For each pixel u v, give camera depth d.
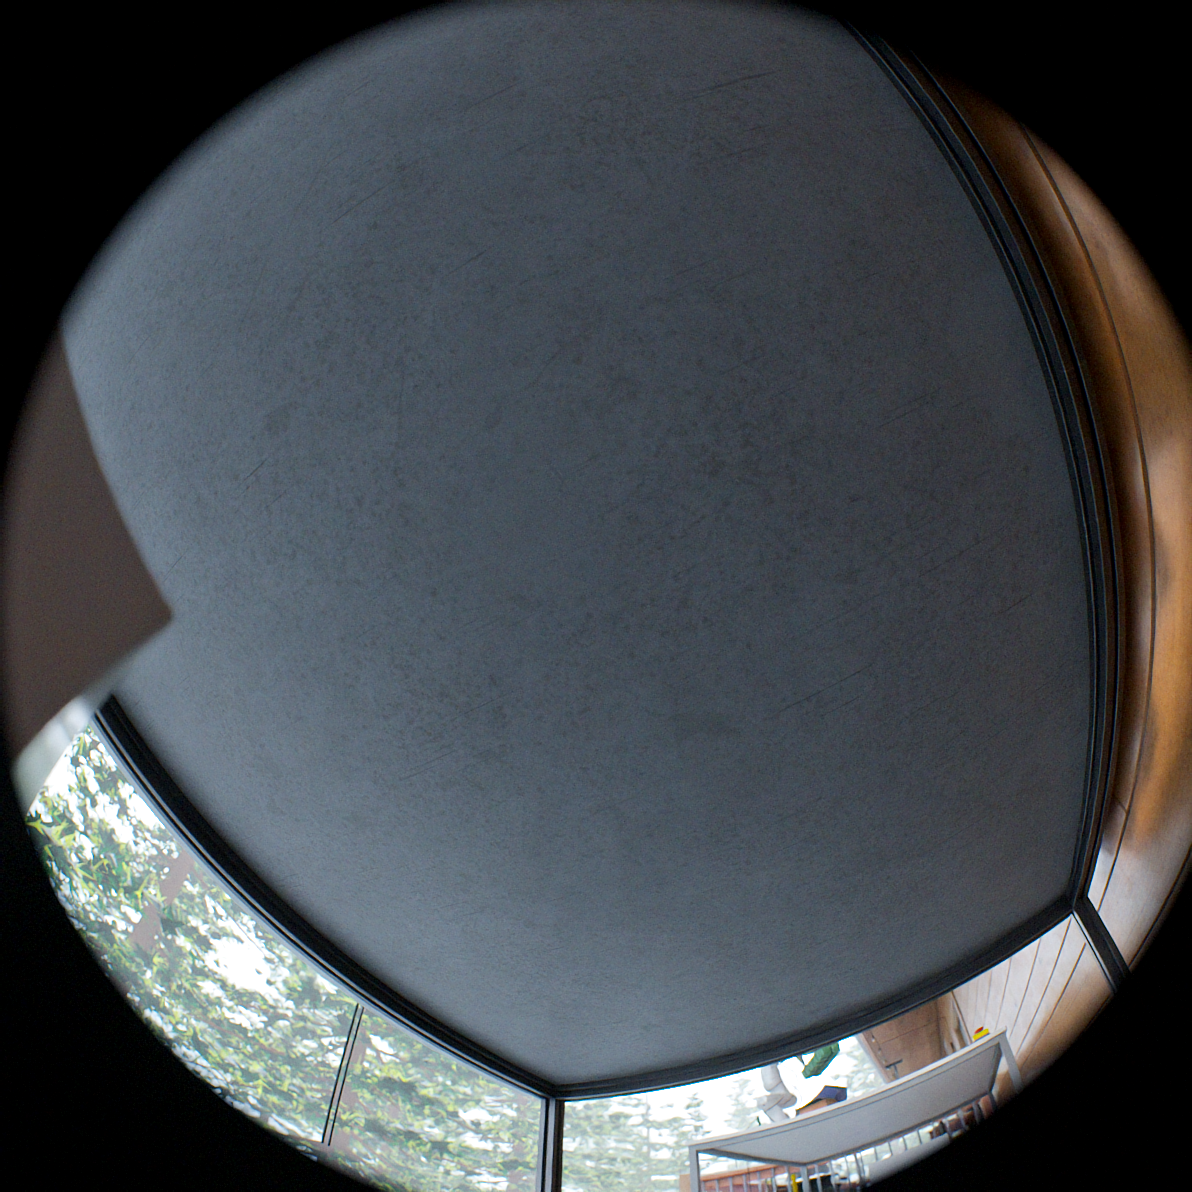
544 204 0.351
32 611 0.062
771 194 0.345
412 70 0.284
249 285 0.358
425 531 0.448
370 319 0.381
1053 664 0.504
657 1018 0.744
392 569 0.460
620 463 0.430
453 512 0.443
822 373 0.402
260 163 0.306
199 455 0.414
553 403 0.412
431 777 0.542
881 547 0.455
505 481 0.434
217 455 0.415
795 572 0.464
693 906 0.620
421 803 0.556
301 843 0.592
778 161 0.332
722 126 0.320
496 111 0.312
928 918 0.667
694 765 0.536
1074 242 0.312
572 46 0.284
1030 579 0.466
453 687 0.502
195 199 0.309
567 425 0.419
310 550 0.452
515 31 0.273
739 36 0.275
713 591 0.470
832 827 0.575
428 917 0.636
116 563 0.091
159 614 0.101
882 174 0.329
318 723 0.520
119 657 0.085
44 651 0.064
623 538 0.453
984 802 0.576
